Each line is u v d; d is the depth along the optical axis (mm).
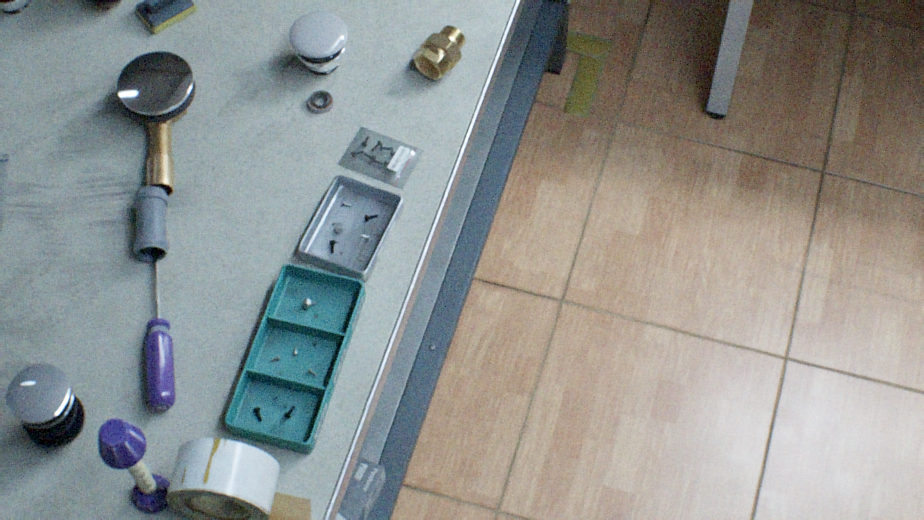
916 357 2413
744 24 2442
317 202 1630
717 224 2558
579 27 2805
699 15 2827
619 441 2324
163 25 1759
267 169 1654
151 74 1660
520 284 2484
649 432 2333
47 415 1375
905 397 2371
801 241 2540
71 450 1456
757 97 2716
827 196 2594
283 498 1432
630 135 2663
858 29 2815
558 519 2248
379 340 1534
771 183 2608
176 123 1689
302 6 1791
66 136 1676
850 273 2505
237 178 1647
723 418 2348
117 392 1494
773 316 2455
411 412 2112
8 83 1719
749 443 2324
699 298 2474
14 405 1379
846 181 2613
